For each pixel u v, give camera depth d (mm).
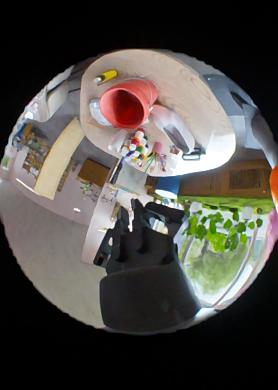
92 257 2202
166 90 228
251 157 695
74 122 1243
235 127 559
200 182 1582
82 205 5006
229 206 1256
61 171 1291
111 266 75
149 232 86
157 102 303
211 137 355
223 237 1242
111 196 2572
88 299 830
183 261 1875
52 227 2713
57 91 231
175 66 96
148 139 588
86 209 5126
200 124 323
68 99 755
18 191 2261
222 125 255
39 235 1688
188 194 1732
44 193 1085
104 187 2473
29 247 892
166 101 283
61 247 2056
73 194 4729
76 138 1373
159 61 88
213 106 200
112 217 2424
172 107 303
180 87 191
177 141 489
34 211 2552
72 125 1235
